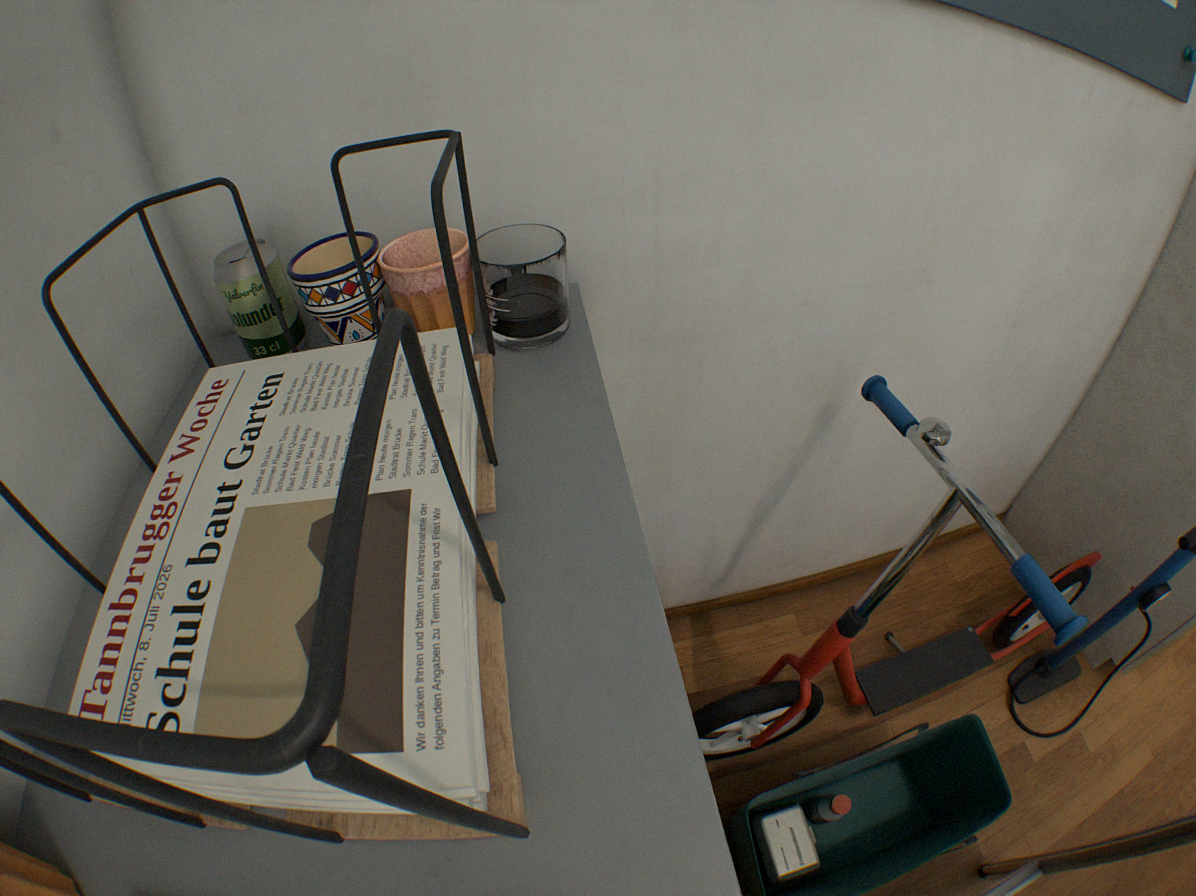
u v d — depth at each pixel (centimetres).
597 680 24.8
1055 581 86.6
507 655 25.7
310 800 15.8
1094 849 40.9
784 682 78.4
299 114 39.0
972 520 126.5
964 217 60.3
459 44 38.8
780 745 92.7
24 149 20.7
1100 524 95.2
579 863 17.7
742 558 106.0
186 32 30.7
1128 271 74.4
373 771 6.7
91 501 28.0
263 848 16.2
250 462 28.6
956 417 90.2
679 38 41.9
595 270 56.6
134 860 13.4
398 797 7.3
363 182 44.9
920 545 56.6
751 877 63.4
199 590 21.6
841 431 84.3
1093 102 50.2
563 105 44.4
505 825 14.0
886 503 105.3
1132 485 85.9
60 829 12.7
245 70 34.9
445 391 33.8
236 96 36.1
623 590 28.9
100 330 30.9
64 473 25.5
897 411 63.6
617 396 69.2
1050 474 112.1
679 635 113.7
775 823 75.0
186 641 19.3
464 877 16.9
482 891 16.4
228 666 18.8
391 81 39.5
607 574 29.7
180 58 31.9
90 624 23.2
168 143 36.4
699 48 42.8
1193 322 67.6
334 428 31.1
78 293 28.2
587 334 47.9
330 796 15.7
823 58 44.8
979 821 58.0
